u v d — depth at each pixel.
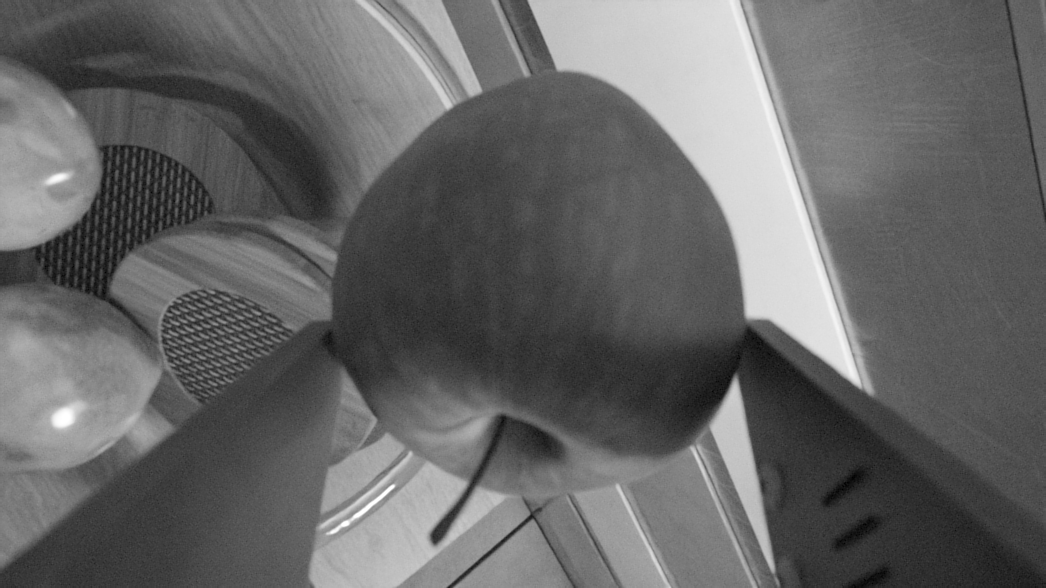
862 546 0.067
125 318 0.226
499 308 0.077
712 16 0.340
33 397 0.192
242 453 0.072
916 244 0.328
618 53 0.409
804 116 0.338
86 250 0.246
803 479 0.082
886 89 0.297
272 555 0.080
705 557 0.744
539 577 1.378
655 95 0.404
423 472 0.339
